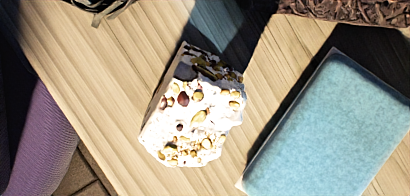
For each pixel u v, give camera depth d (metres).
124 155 0.391
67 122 1.093
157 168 0.394
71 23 0.373
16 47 0.473
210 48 0.381
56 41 0.375
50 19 0.372
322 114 0.367
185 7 0.376
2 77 1.040
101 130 0.387
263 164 0.373
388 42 0.388
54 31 0.373
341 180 0.376
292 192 0.375
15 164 1.072
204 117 0.332
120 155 0.391
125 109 0.385
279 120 0.383
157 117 0.334
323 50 0.386
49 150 1.079
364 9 0.363
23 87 1.047
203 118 0.332
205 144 0.336
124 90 0.383
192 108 0.331
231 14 0.378
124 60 0.379
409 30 0.387
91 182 1.282
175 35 0.378
